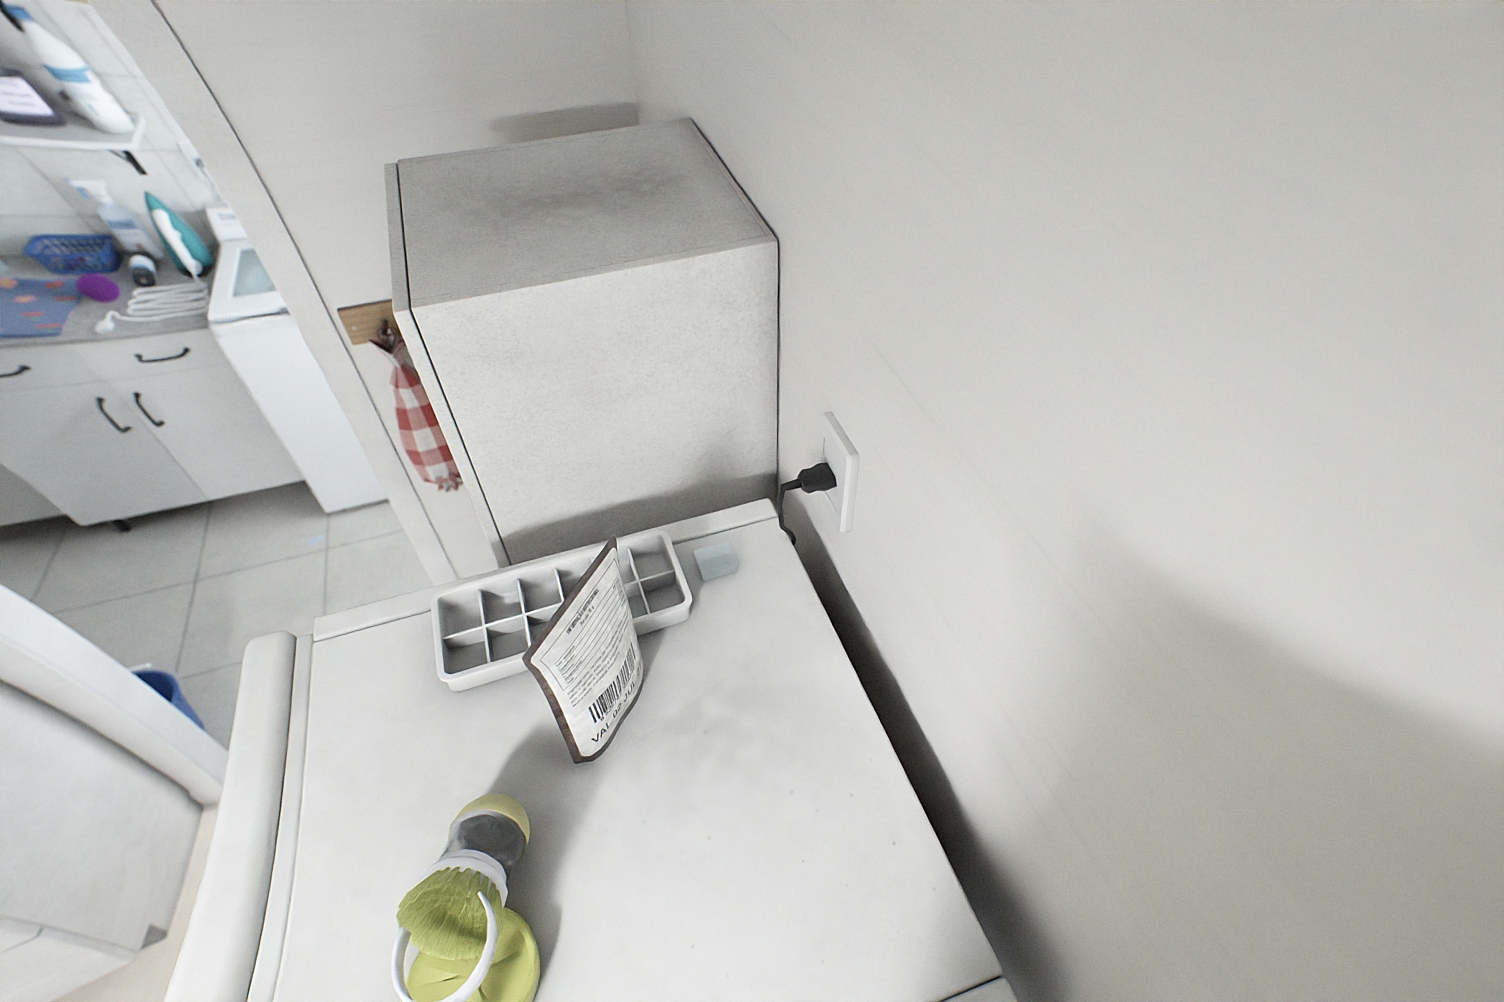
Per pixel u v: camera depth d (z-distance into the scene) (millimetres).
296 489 3400
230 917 695
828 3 632
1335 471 317
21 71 2680
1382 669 323
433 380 860
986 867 765
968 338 550
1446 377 277
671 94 1202
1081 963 630
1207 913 466
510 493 1002
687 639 870
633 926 675
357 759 783
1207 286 351
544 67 1385
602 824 734
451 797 755
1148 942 532
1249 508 359
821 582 1073
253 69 1271
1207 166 338
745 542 966
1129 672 472
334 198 1420
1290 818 388
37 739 1966
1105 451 442
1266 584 361
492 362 865
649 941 667
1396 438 294
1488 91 259
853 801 744
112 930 2081
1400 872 349
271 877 728
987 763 700
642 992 643
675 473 1074
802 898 688
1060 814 597
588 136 1075
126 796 2169
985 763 705
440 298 806
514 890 697
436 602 871
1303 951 410
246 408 2978
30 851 1915
